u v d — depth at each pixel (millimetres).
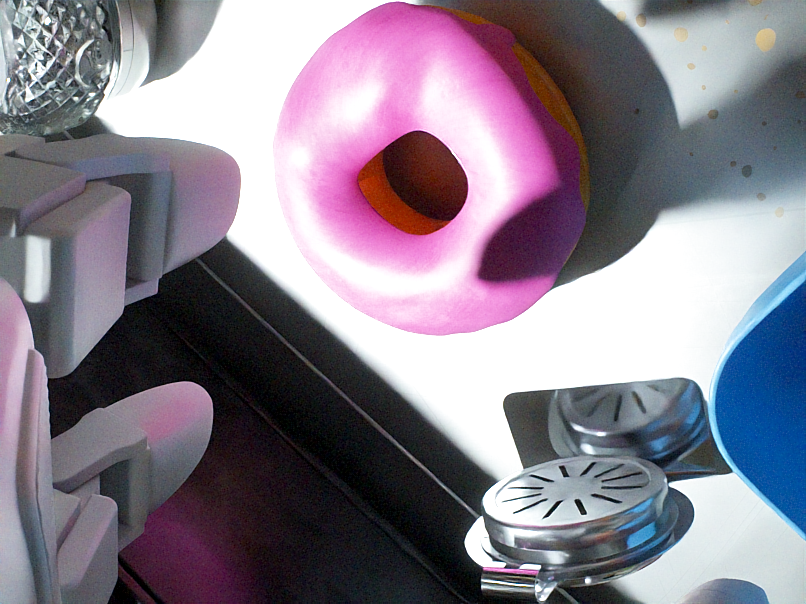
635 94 181
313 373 296
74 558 102
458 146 178
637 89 180
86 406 269
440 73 172
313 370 295
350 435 301
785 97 161
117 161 101
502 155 168
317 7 219
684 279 196
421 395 269
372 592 275
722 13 160
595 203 201
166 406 146
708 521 226
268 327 299
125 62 244
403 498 301
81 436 126
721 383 160
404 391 273
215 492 272
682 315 201
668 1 166
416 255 199
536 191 170
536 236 176
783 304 173
